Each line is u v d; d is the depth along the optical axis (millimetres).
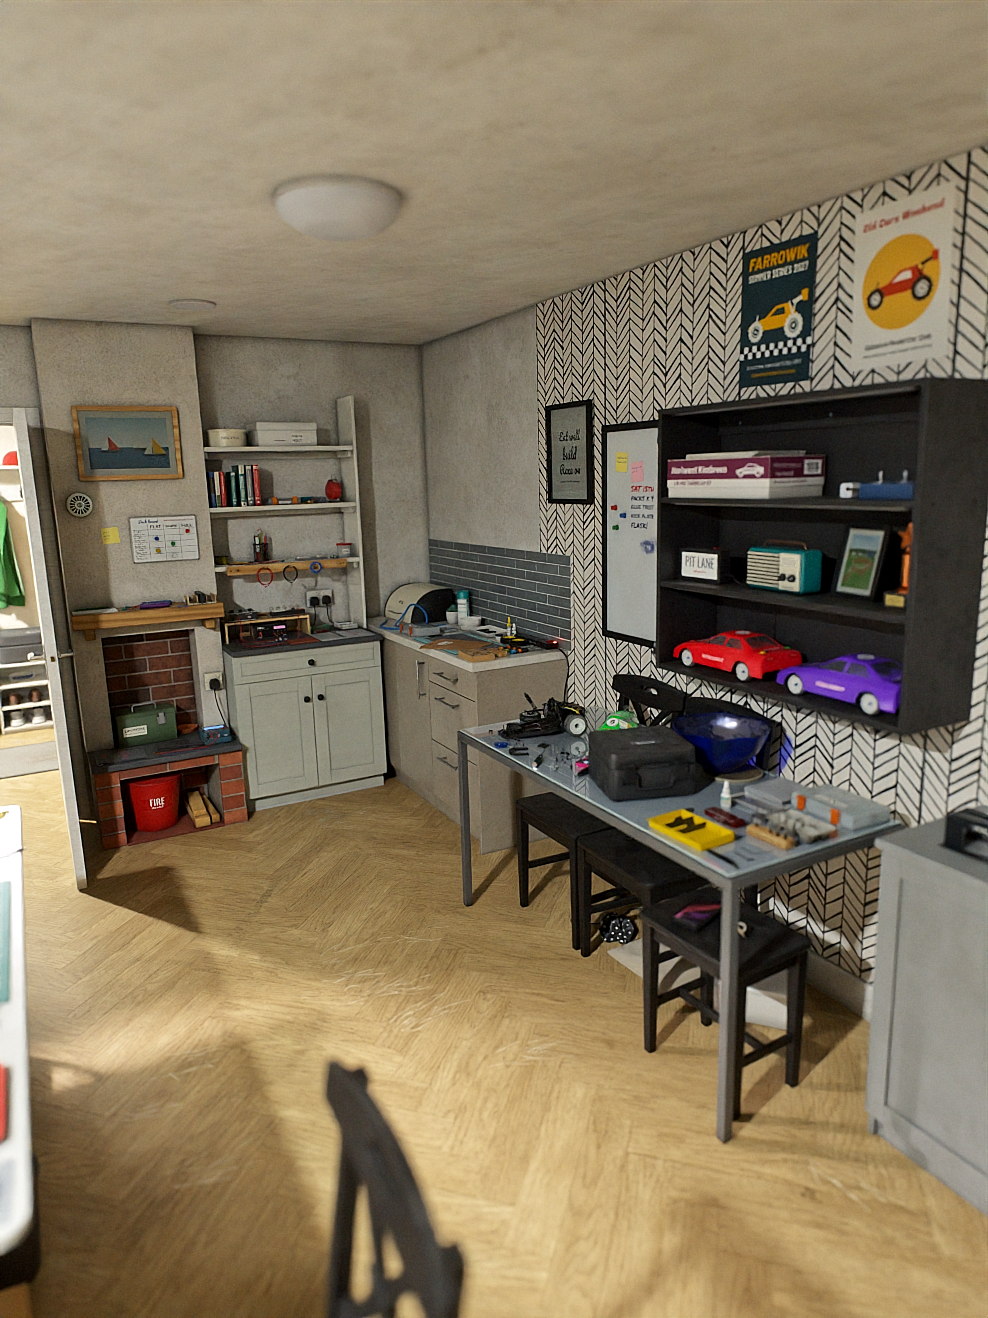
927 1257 1902
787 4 1431
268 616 4704
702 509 2992
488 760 3912
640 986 2932
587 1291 1846
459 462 4757
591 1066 2544
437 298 3713
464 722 3976
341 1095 1198
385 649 4761
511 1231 1997
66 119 1800
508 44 1538
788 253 2646
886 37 1552
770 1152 2206
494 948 3193
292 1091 2475
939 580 2150
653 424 3263
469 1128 2316
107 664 4463
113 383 4078
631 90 1738
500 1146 2251
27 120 1799
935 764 2417
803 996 2382
